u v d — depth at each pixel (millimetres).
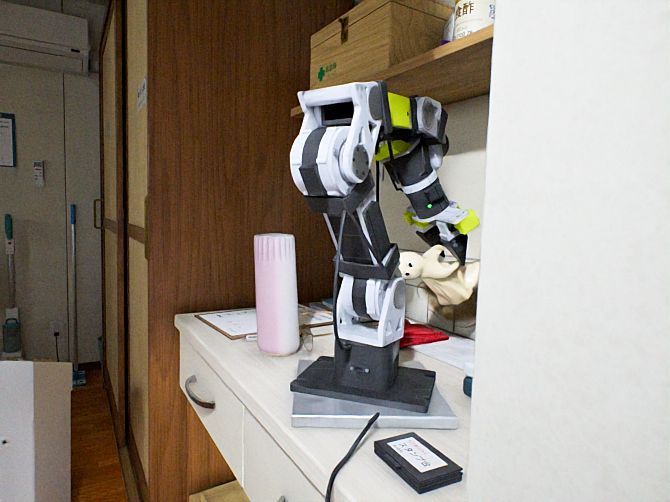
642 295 136
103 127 2469
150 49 999
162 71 1016
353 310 592
